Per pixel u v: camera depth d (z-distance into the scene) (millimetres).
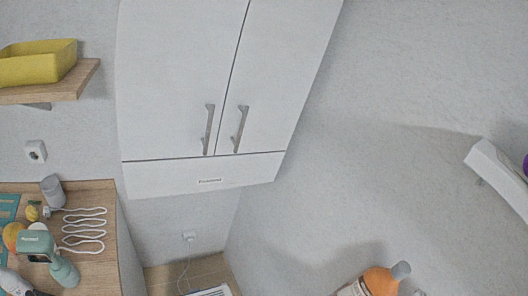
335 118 612
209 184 639
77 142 593
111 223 635
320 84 656
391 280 367
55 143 544
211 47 408
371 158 512
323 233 659
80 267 453
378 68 479
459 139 324
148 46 346
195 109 476
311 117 699
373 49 485
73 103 521
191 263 1401
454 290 289
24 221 440
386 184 474
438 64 349
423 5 351
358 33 517
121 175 764
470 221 293
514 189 100
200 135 524
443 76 344
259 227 1033
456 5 286
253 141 622
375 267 429
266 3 399
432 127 375
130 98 385
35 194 548
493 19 225
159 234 1093
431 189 376
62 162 592
